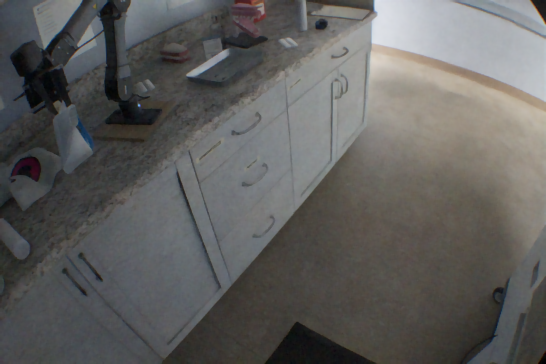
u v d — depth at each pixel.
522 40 2.270
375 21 3.228
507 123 2.364
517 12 2.108
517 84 2.596
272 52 1.313
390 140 2.309
